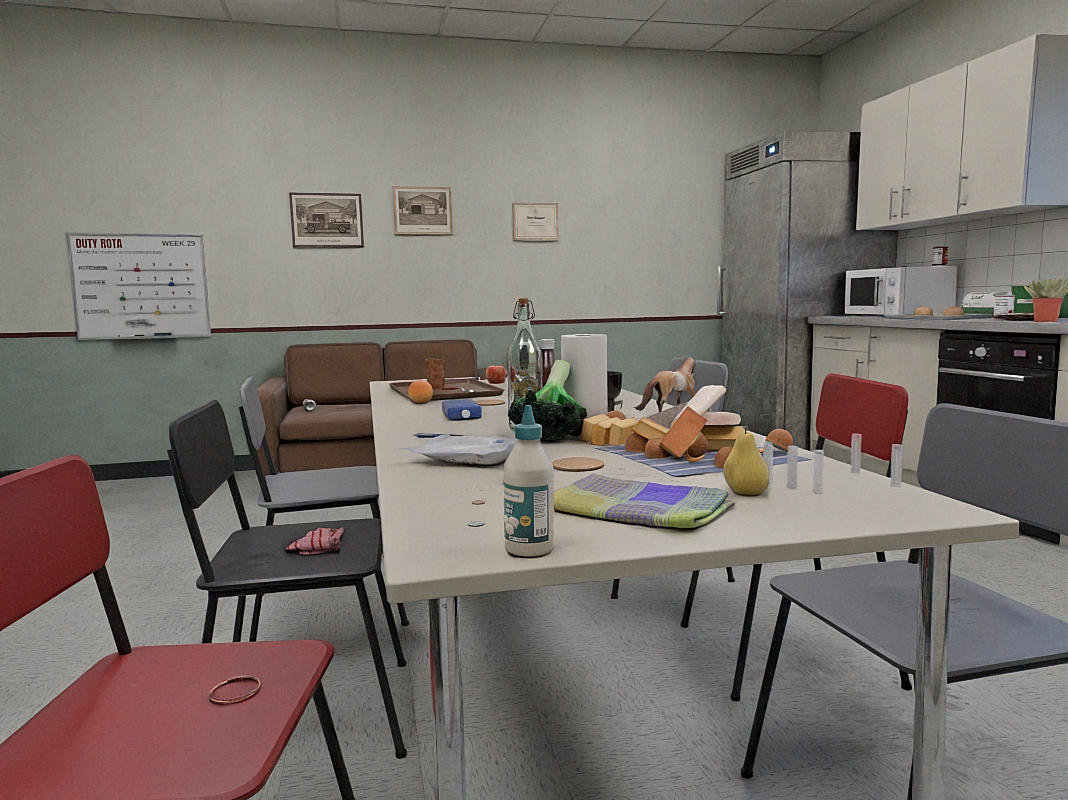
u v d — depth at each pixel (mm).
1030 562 2913
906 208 4090
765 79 5237
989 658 1243
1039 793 1598
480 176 4874
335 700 1994
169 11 4297
